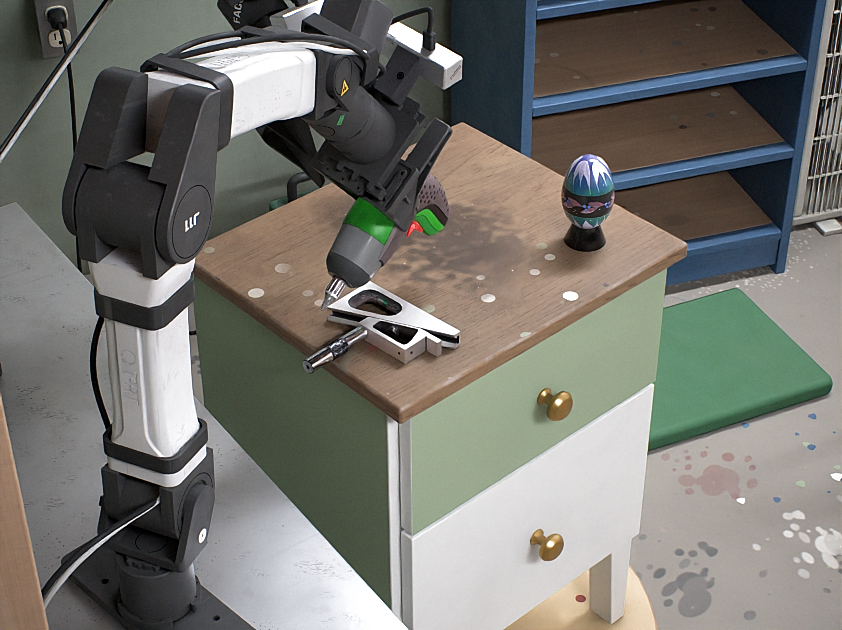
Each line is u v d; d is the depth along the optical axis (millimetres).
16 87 2618
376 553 1738
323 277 1736
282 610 1384
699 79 2557
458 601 1811
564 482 1854
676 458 2469
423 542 1710
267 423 1805
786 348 2626
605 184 1726
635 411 1892
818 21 2564
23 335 1692
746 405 2517
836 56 2906
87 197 1170
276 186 2880
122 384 1248
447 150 1943
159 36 2645
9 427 1576
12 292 1753
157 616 1349
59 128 2683
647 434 1936
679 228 2806
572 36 2675
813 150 3001
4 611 889
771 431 2518
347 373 1608
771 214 2821
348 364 1617
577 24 2709
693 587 2256
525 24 2399
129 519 1275
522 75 2451
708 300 2732
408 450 1623
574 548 1939
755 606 2227
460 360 1621
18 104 2636
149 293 1189
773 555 2305
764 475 2438
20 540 864
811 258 2890
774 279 2839
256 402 1804
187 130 1150
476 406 1663
